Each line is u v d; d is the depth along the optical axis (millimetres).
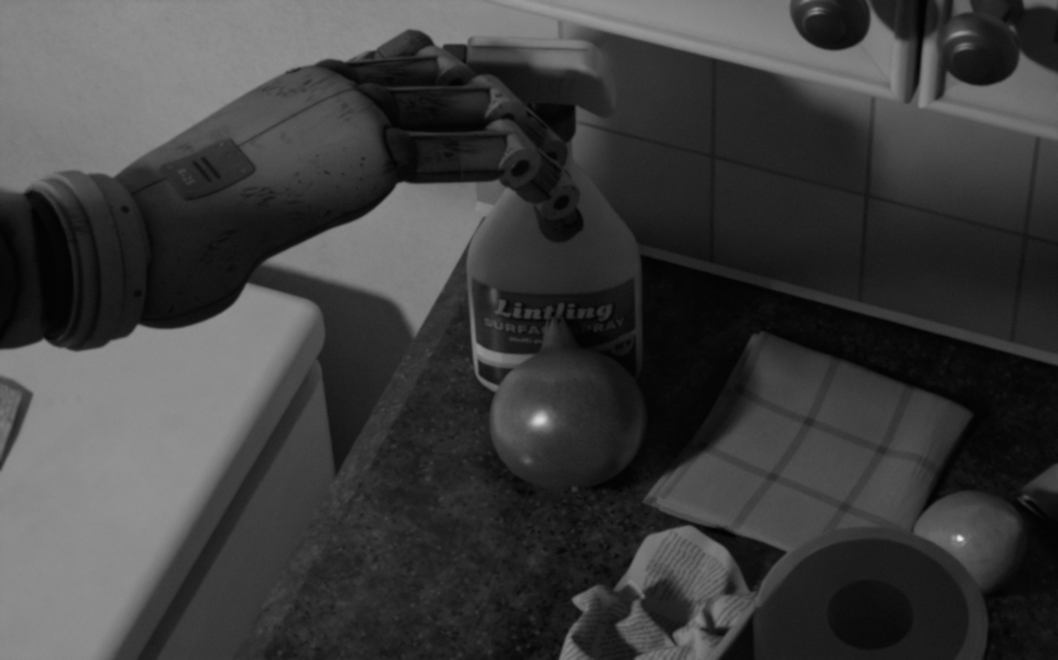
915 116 1671
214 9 1854
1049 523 1682
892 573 1380
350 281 2003
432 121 1495
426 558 1687
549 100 1599
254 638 1662
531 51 1587
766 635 1360
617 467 1677
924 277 1765
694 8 1206
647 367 1783
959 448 1731
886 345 1789
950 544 1611
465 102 1506
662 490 1710
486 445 1745
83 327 1395
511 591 1669
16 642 1730
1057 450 1727
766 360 1766
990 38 1107
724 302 1819
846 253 1776
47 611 1745
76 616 1741
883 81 1191
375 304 2010
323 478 2000
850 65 1193
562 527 1700
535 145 1547
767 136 1730
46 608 1746
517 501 1714
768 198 1768
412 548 1692
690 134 1754
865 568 1384
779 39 1199
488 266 1689
